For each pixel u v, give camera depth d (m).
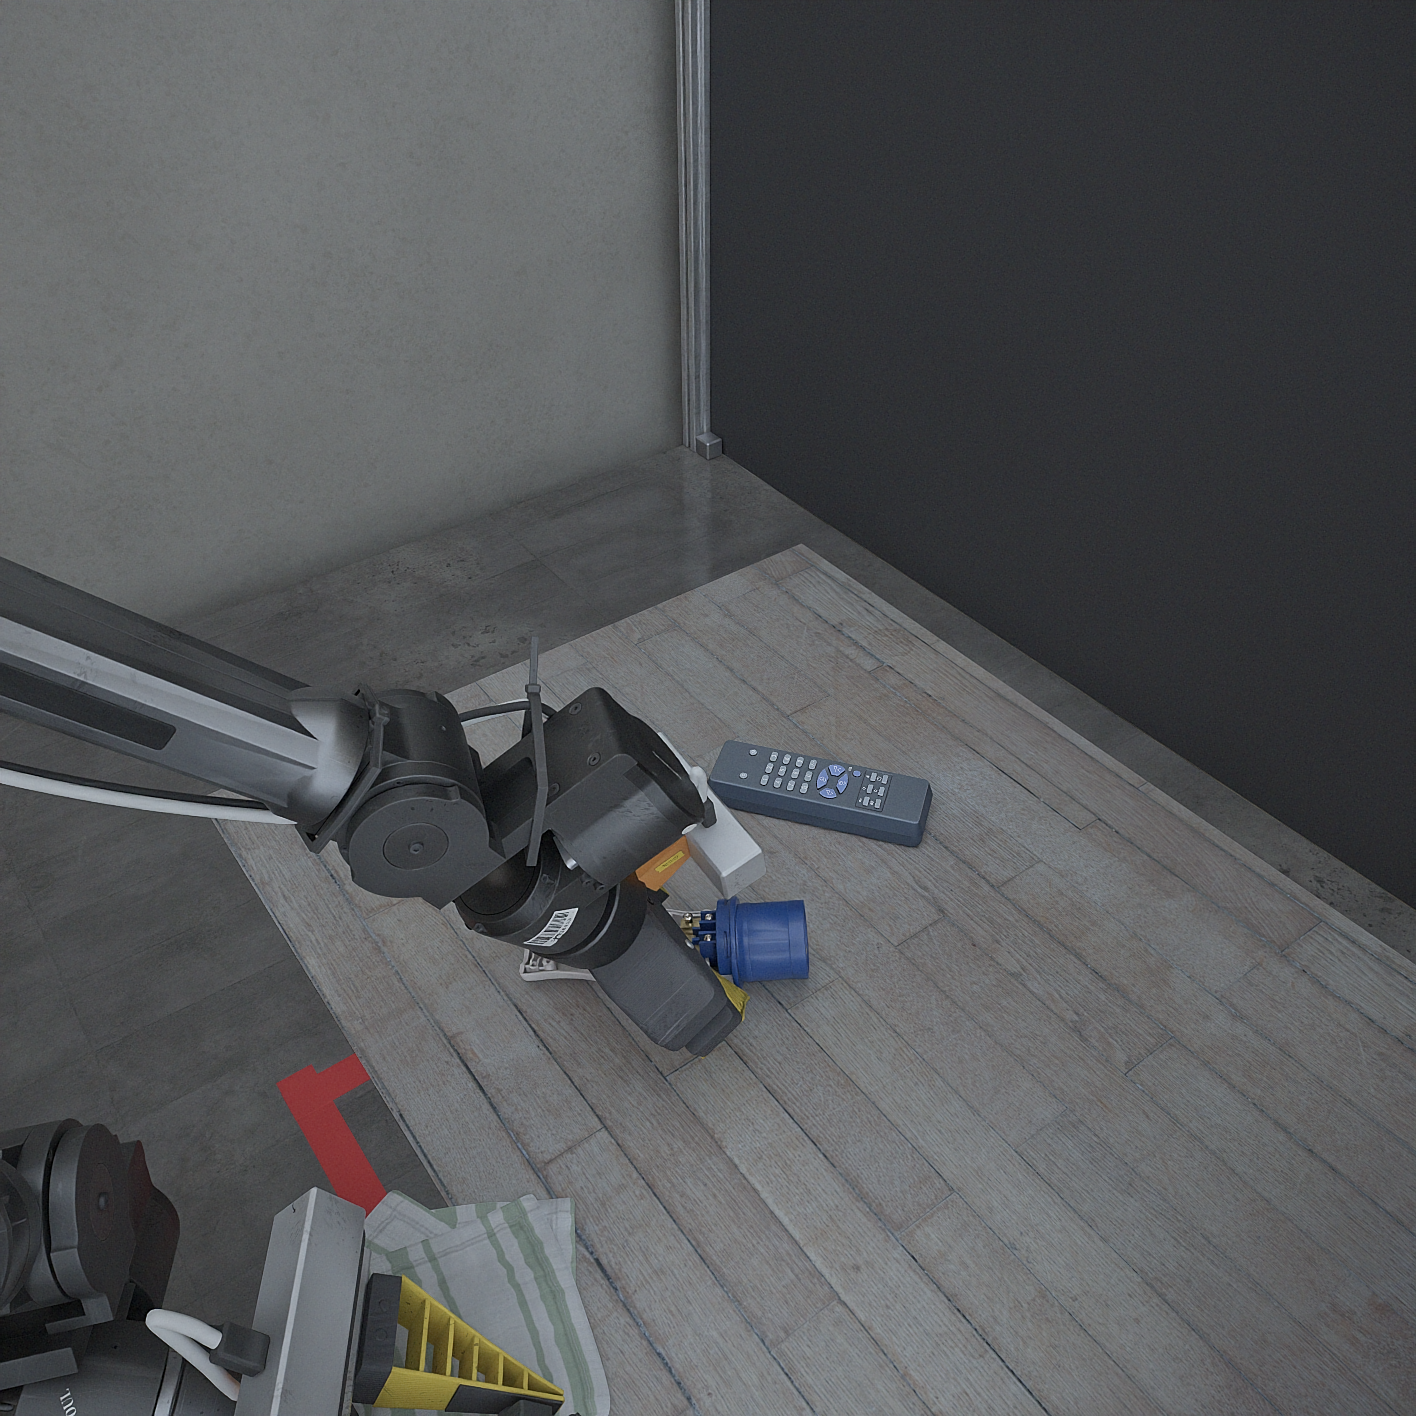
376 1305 0.524
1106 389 0.827
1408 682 0.735
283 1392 0.419
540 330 1.125
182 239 0.910
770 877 0.814
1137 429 0.819
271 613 1.038
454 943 0.776
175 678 0.453
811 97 0.944
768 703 0.945
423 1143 0.674
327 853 0.833
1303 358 0.710
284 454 1.042
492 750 0.908
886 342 0.980
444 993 0.748
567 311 1.131
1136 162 0.747
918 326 0.945
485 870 0.528
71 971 0.764
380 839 0.500
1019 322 0.865
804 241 1.012
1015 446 0.912
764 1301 0.610
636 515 1.148
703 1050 0.637
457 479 1.155
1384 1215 0.642
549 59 1.002
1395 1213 0.642
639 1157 0.667
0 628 0.415
